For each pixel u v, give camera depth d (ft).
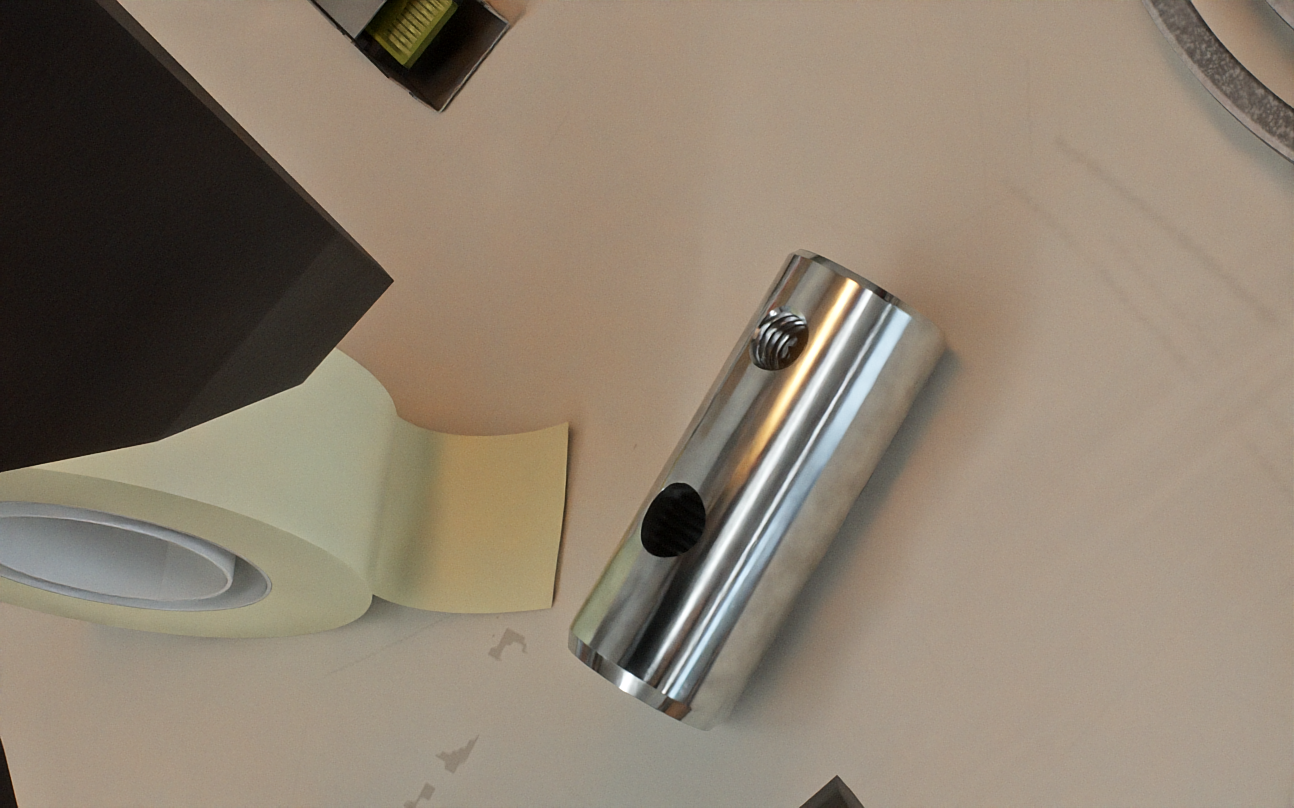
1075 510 0.559
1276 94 0.566
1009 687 0.552
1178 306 0.562
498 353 0.715
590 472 0.670
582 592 0.654
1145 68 0.596
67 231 0.331
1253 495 0.528
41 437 0.380
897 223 0.631
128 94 0.312
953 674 0.564
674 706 0.570
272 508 0.605
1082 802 0.527
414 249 0.761
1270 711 0.504
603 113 0.727
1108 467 0.558
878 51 0.660
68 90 0.301
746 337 0.585
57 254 0.335
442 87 0.781
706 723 0.579
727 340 0.655
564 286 0.707
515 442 0.691
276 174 0.362
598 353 0.687
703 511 0.609
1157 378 0.558
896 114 0.647
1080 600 0.549
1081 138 0.601
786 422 0.567
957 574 0.575
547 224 0.723
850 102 0.660
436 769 0.665
